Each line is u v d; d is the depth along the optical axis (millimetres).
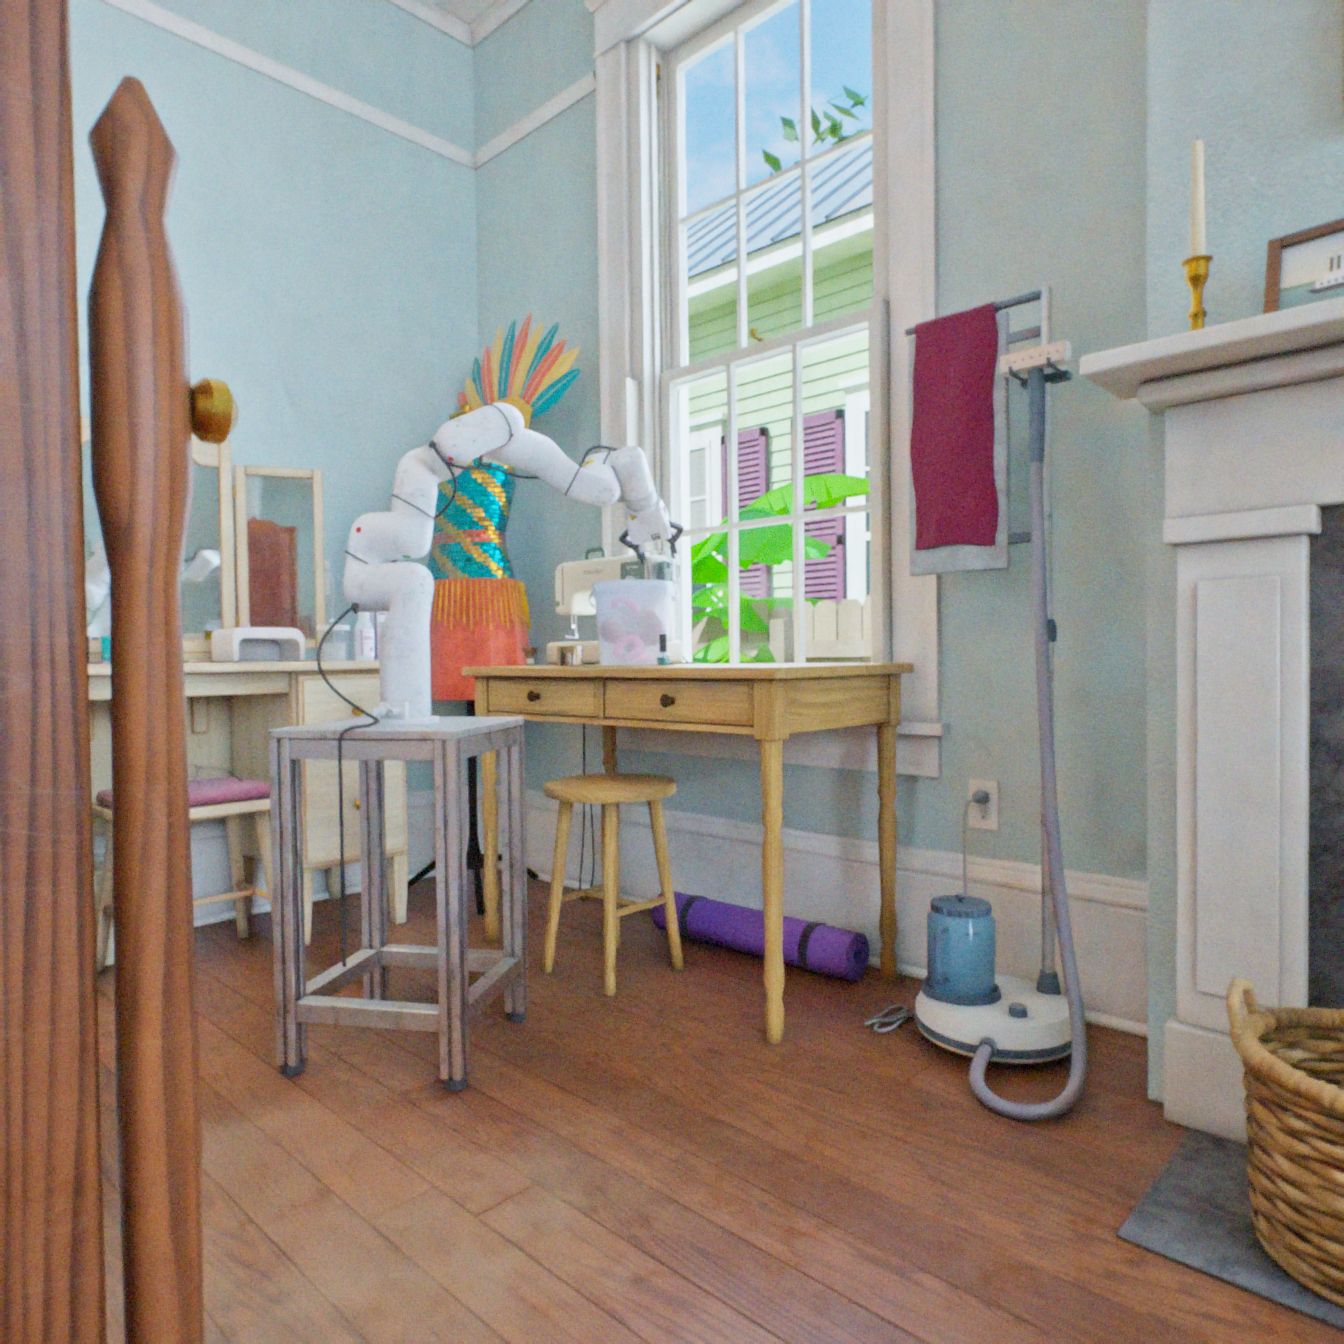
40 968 364
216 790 2186
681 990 2047
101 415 383
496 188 3218
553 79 2986
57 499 367
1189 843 1430
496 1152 1385
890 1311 1039
